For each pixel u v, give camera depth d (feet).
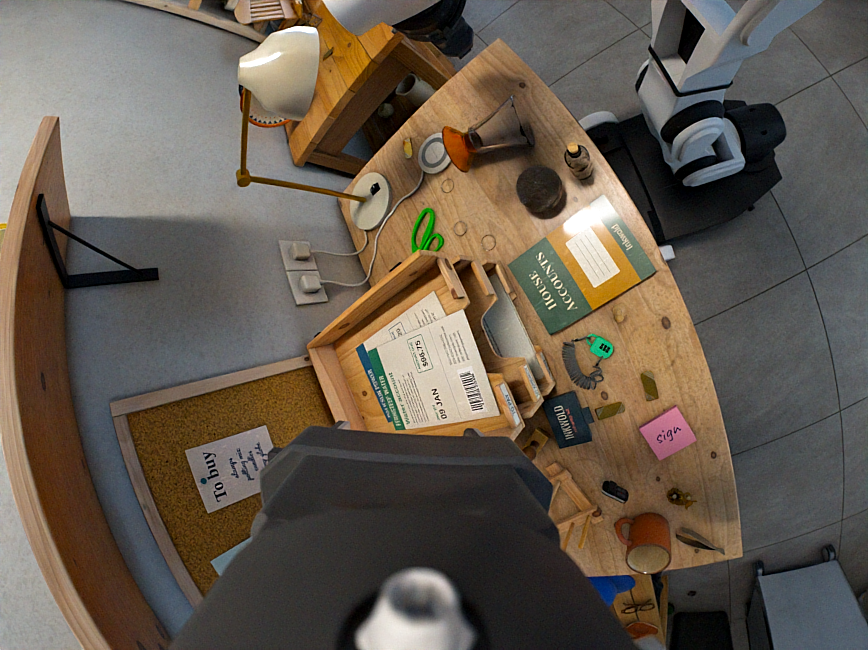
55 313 0.643
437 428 1.433
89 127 0.919
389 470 0.298
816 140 1.458
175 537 0.828
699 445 1.211
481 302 1.525
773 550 2.116
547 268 1.565
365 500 0.234
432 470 0.308
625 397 1.449
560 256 1.511
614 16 2.476
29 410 0.343
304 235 2.194
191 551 0.850
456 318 1.255
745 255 2.375
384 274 2.358
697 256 2.741
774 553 2.097
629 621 2.266
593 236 1.390
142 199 1.219
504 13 3.335
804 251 1.887
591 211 1.371
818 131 1.403
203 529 0.941
